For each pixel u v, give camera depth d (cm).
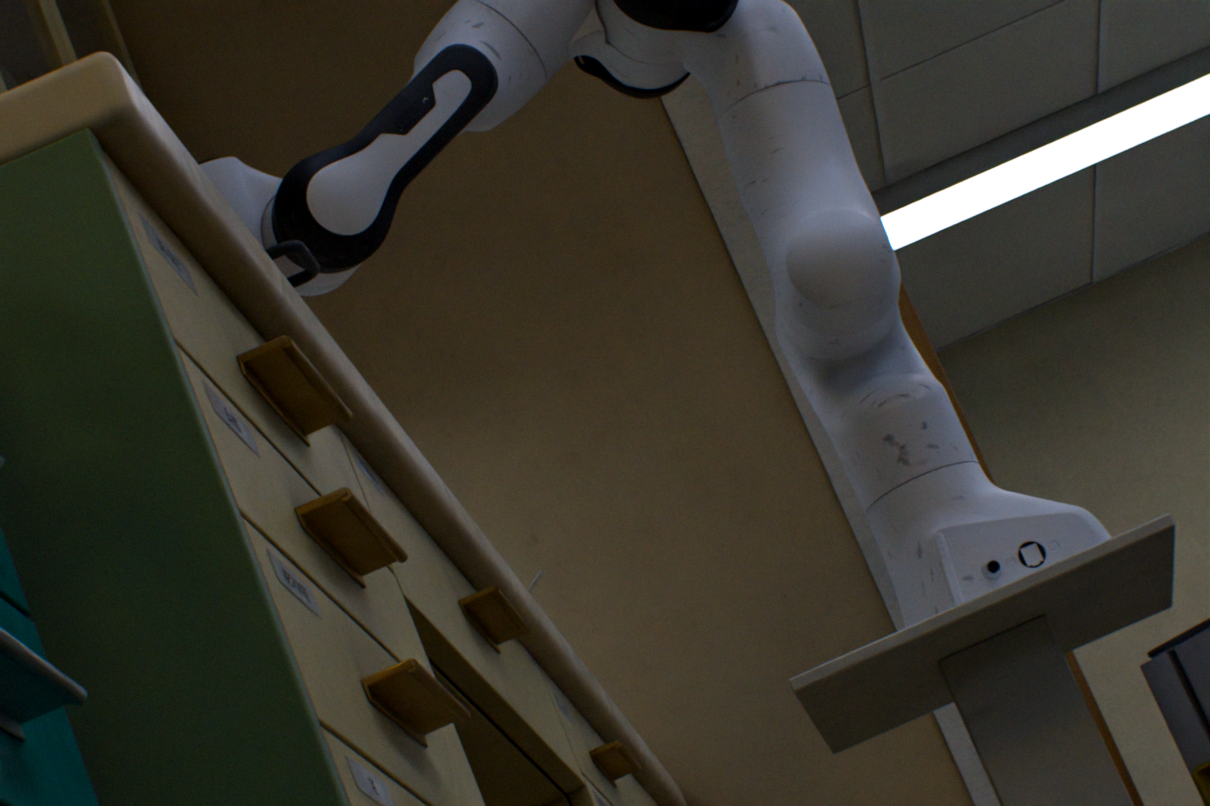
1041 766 262.3
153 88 381.6
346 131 376.4
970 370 990.1
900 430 271.2
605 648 354.8
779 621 352.8
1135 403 979.5
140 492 134.0
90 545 133.7
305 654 136.2
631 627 355.0
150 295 136.4
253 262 161.0
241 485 138.8
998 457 981.3
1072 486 975.4
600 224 368.5
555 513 359.9
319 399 163.9
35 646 124.7
